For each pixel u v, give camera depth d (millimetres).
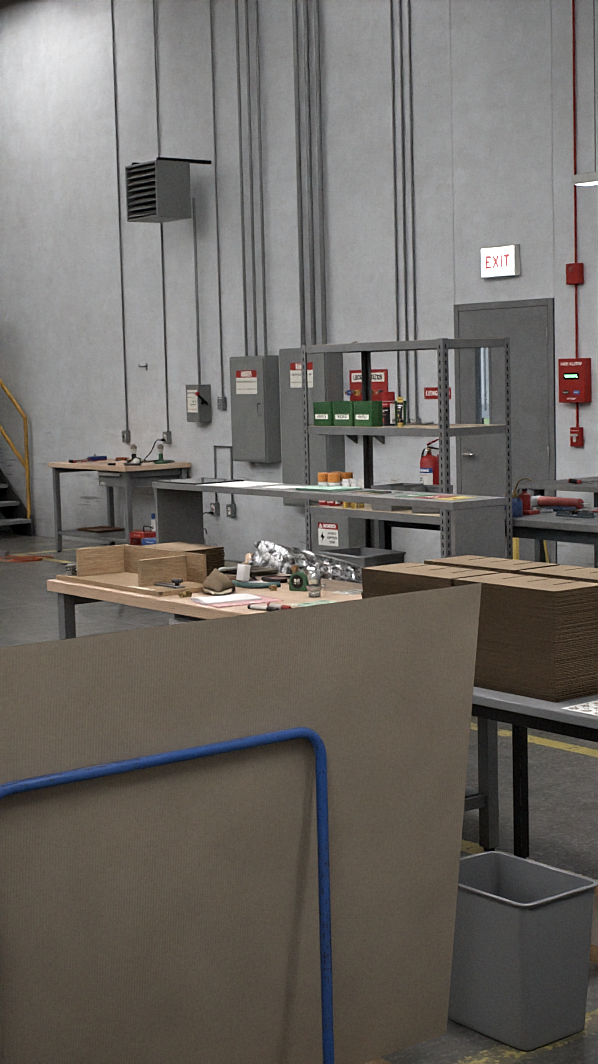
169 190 14235
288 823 3553
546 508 8651
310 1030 3714
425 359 12516
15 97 17197
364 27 12764
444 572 4981
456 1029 4172
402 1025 3896
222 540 14850
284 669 3463
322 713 3552
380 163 12744
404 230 12561
